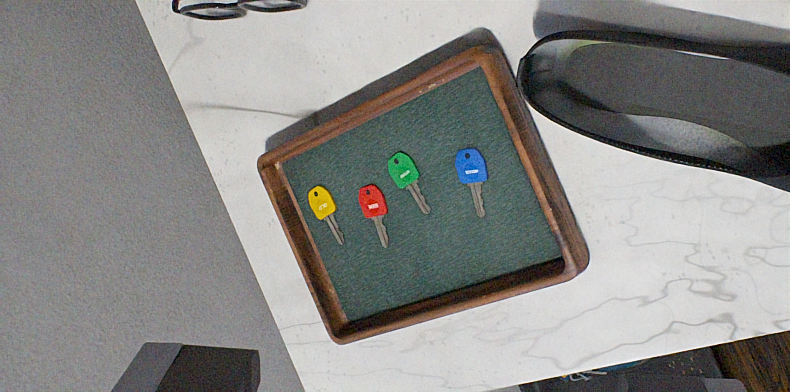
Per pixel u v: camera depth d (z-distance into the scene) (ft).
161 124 5.015
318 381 2.901
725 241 2.043
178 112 5.113
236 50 2.742
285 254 2.843
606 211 2.187
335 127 2.491
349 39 2.492
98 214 4.612
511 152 2.259
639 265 2.174
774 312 2.022
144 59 5.063
